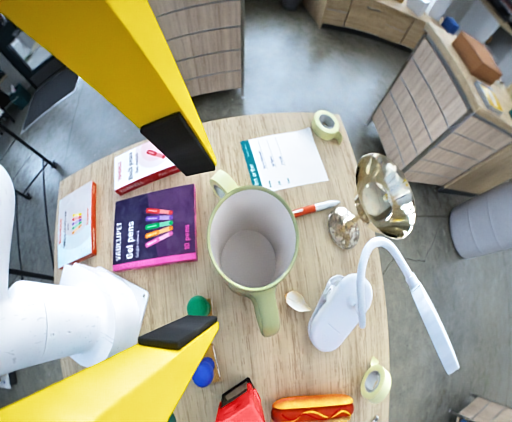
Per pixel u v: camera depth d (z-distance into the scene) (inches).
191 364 2.05
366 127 50.22
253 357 12.05
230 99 52.47
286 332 12.02
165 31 28.16
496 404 30.79
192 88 45.89
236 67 41.27
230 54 37.22
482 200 31.47
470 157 26.97
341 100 51.02
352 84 51.22
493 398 42.14
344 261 12.04
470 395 43.45
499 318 43.81
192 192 12.05
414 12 33.33
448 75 17.15
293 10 54.15
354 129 50.35
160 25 26.47
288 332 12.02
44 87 59.60
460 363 44.87
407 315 47.20
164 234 12.01
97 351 9.45
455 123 20.16
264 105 51.87
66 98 57.30
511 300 43.37
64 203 12.56
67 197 12.57
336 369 11.76
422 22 34.02
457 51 14.18
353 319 9.86
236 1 24.10
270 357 12.00
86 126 55.08
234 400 9.79
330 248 12.12
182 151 2.28
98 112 55.12
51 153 55.66
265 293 7.93
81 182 13.23
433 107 23.91
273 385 11.91
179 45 32.47
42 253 53.40
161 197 12.14
